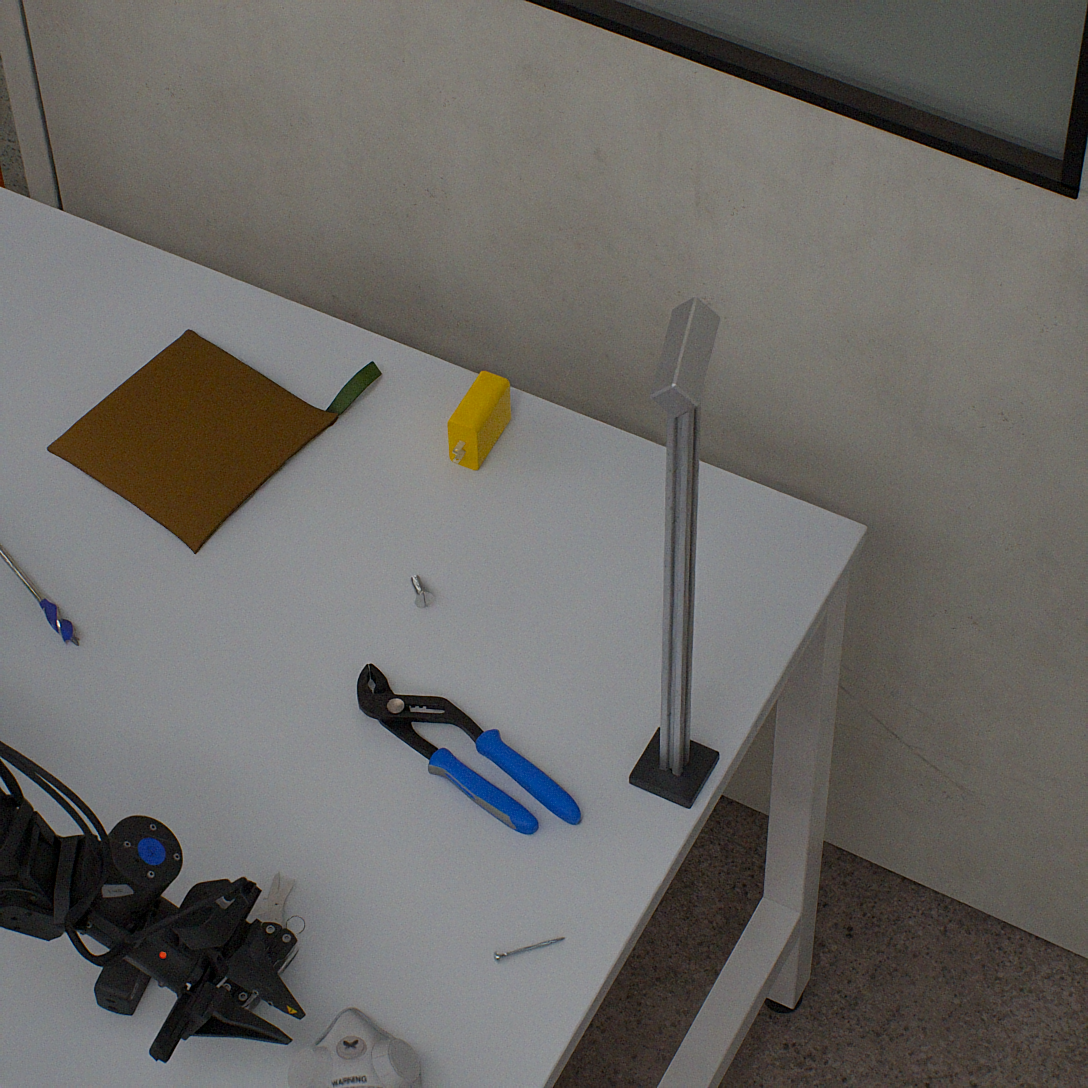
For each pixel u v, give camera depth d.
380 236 3.178
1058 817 3.293
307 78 3.055
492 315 3.175
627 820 2.629
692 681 2.719
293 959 2.551
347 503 2.857
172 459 2.869
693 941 3.500
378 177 3.109
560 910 2.574
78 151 3.348
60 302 3.026
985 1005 3.439
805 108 2.725
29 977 2.546
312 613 2.777
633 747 2.677
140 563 2.818
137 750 2.687
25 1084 2.483
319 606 2.782
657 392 2.216
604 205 2.960
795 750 3.045
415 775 2.663
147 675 2.738
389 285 3.230
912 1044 3.411
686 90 2.787
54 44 3.231
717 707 2.701
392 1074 2.423
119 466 2.870
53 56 3.247
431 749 2.663
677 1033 3.426
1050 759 3.226
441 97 2.970
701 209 2.892
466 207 3.071
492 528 2.834
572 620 2.765
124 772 2.673
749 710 2.698
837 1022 3.430
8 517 2.856
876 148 2.715
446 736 2.689
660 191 2.904
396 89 2.996
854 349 2.922
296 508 2.855
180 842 2.626
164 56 3.149
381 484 2.870
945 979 3.461
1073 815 3.276
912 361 2.892
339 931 2.567
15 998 2.534
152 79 3.187
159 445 2.879
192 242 3.360
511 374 3.231
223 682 2.731
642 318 3.053
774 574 2.793
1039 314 2.759
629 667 2.731
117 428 2.894
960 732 3.274
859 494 3.075
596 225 2.987
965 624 3.136
